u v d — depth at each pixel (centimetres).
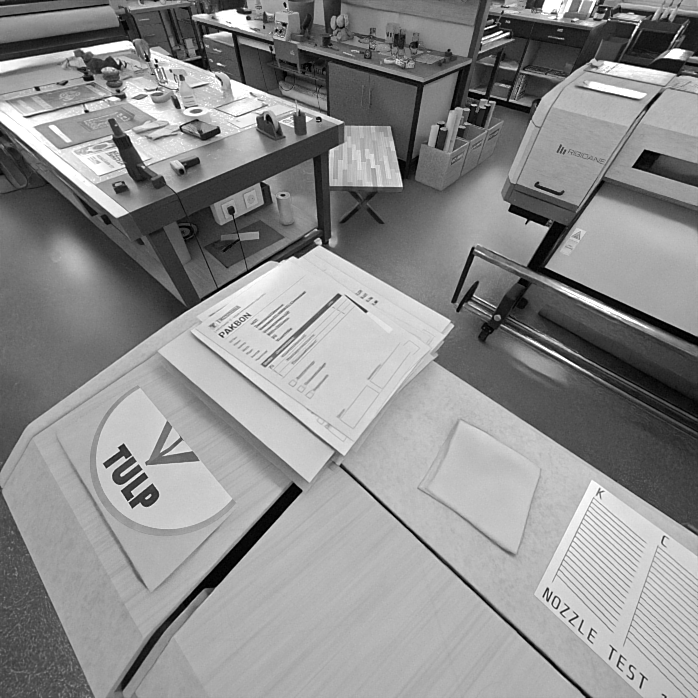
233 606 32.4
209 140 188.9
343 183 252.4
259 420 40.5
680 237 131.5
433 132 306.3
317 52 324.0
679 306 135.0
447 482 38.9
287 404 41.4
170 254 175.1
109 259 261.2
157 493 38.2
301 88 429.8
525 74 441.2
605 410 187.8
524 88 461.0
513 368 204.2
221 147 183.7
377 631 31.3
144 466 40.0
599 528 36.5
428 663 30.0
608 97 125.6
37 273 250.1
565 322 219.2
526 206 161.1
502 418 44.3
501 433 43.0
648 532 36.3
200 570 34.1
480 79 504.5
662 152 121.4
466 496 38.0
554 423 182.5
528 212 169.5
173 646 31.0
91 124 199.0
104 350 207.9
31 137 187.5
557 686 29.0
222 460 40.7
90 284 243.7
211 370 44.6
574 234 149.1
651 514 37.4
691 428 159.6
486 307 208.4
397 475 39.6
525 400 190.9
